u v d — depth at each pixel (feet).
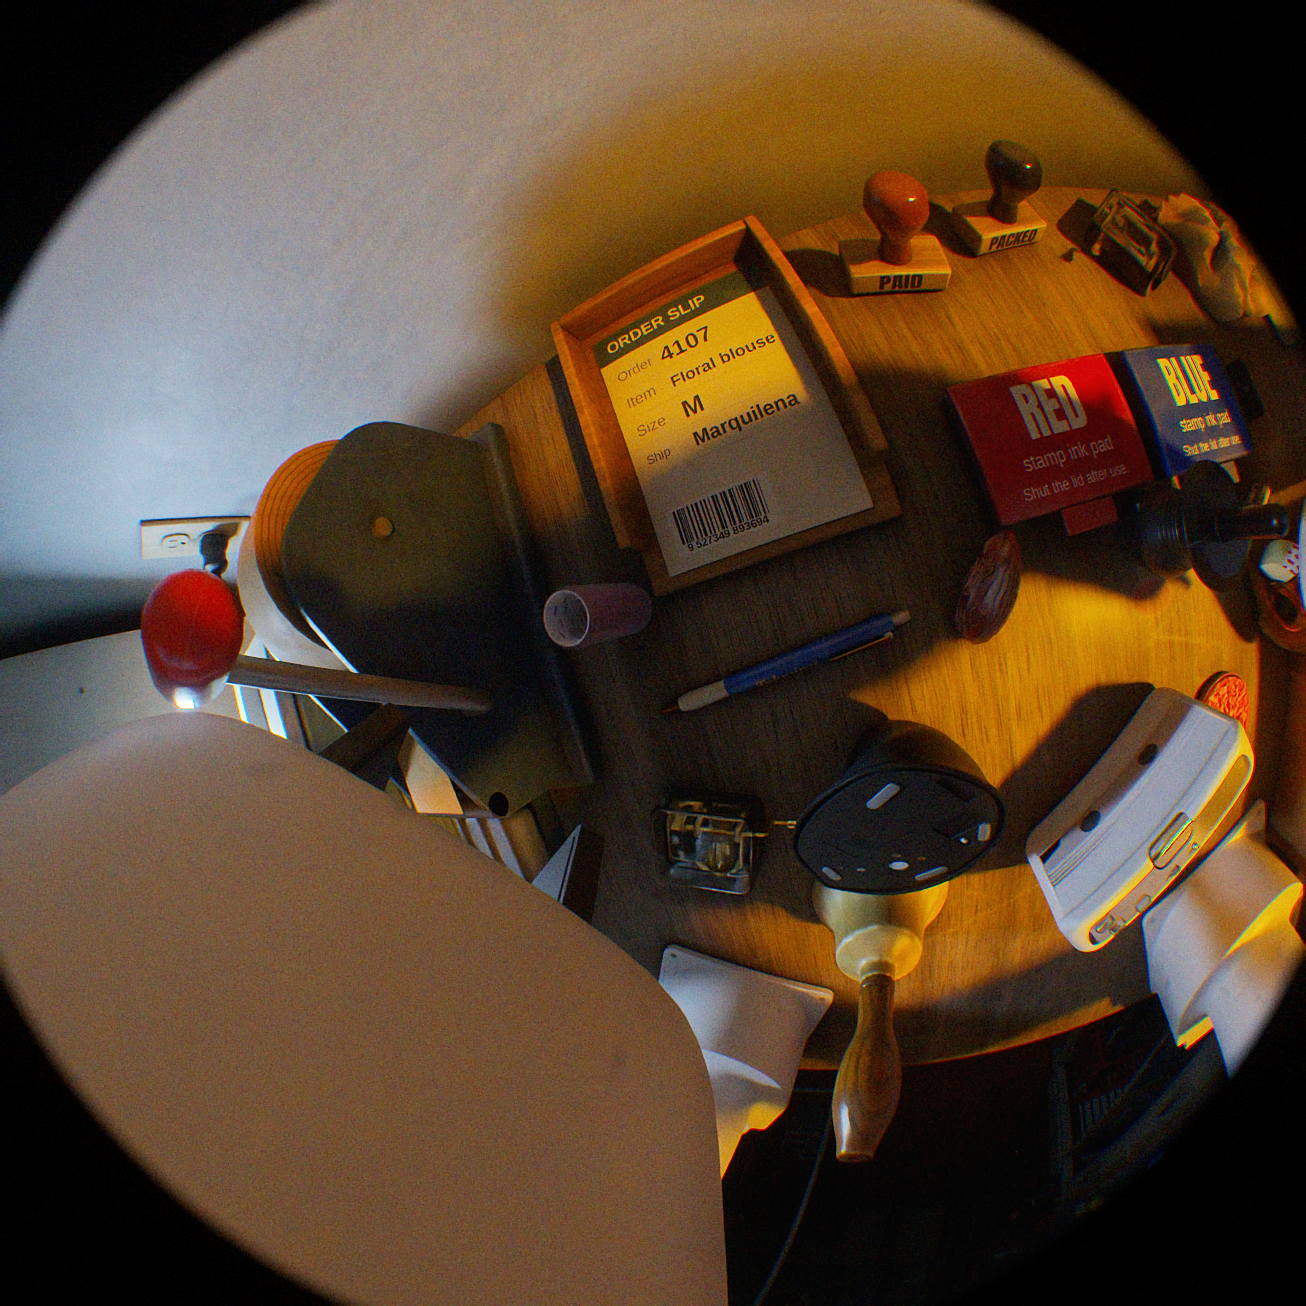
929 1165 2.954
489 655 0.732
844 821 0.469
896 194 0.273
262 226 0.226
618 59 0.178
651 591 0.772
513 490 0.827
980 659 0.540
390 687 0.462
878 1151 3.506
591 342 0.700
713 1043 0.602
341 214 0.293
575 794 0.932
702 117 0.298
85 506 0.359
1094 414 0.332
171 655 0.170
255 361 0.457
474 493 0.787
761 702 0.713
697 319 0.602
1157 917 0.322
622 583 0.795
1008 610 0.462
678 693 0.780
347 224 0.316
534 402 0.822
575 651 0.867
